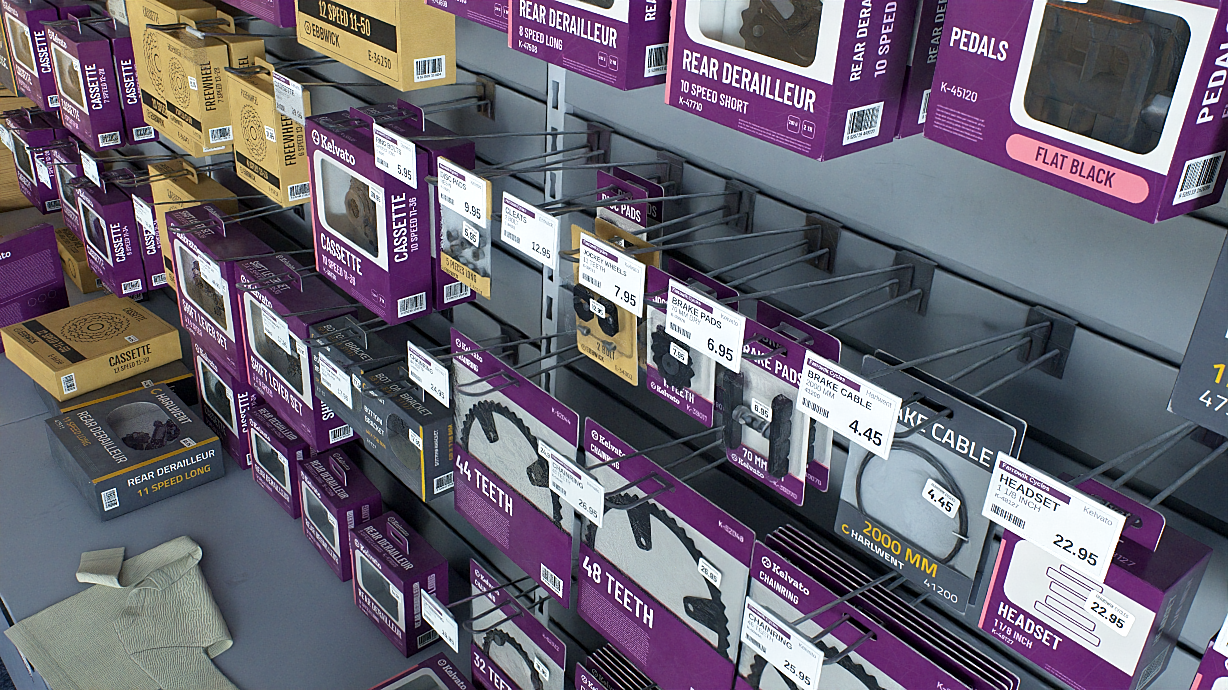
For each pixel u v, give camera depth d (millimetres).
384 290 1163
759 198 962
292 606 1561
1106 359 755
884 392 606
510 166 1243
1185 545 611
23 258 2111
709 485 1127
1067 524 539
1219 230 674
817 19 636
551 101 1151
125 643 1474
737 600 924
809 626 856
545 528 1121
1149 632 588
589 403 1253
